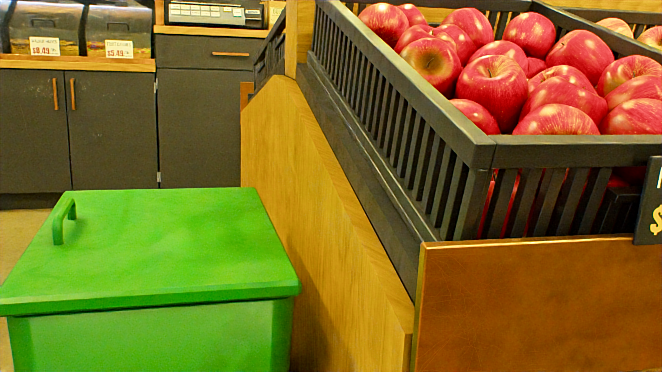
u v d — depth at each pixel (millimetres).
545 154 453
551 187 478
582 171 477
